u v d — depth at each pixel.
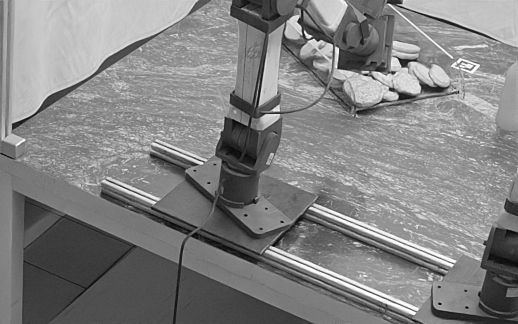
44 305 3.032
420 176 2.316
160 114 2.386
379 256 2.105
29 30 2.236
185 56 2.577
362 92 2.468
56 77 2.393
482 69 2.681
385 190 2.266
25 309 3.012
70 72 2.416
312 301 2.025
